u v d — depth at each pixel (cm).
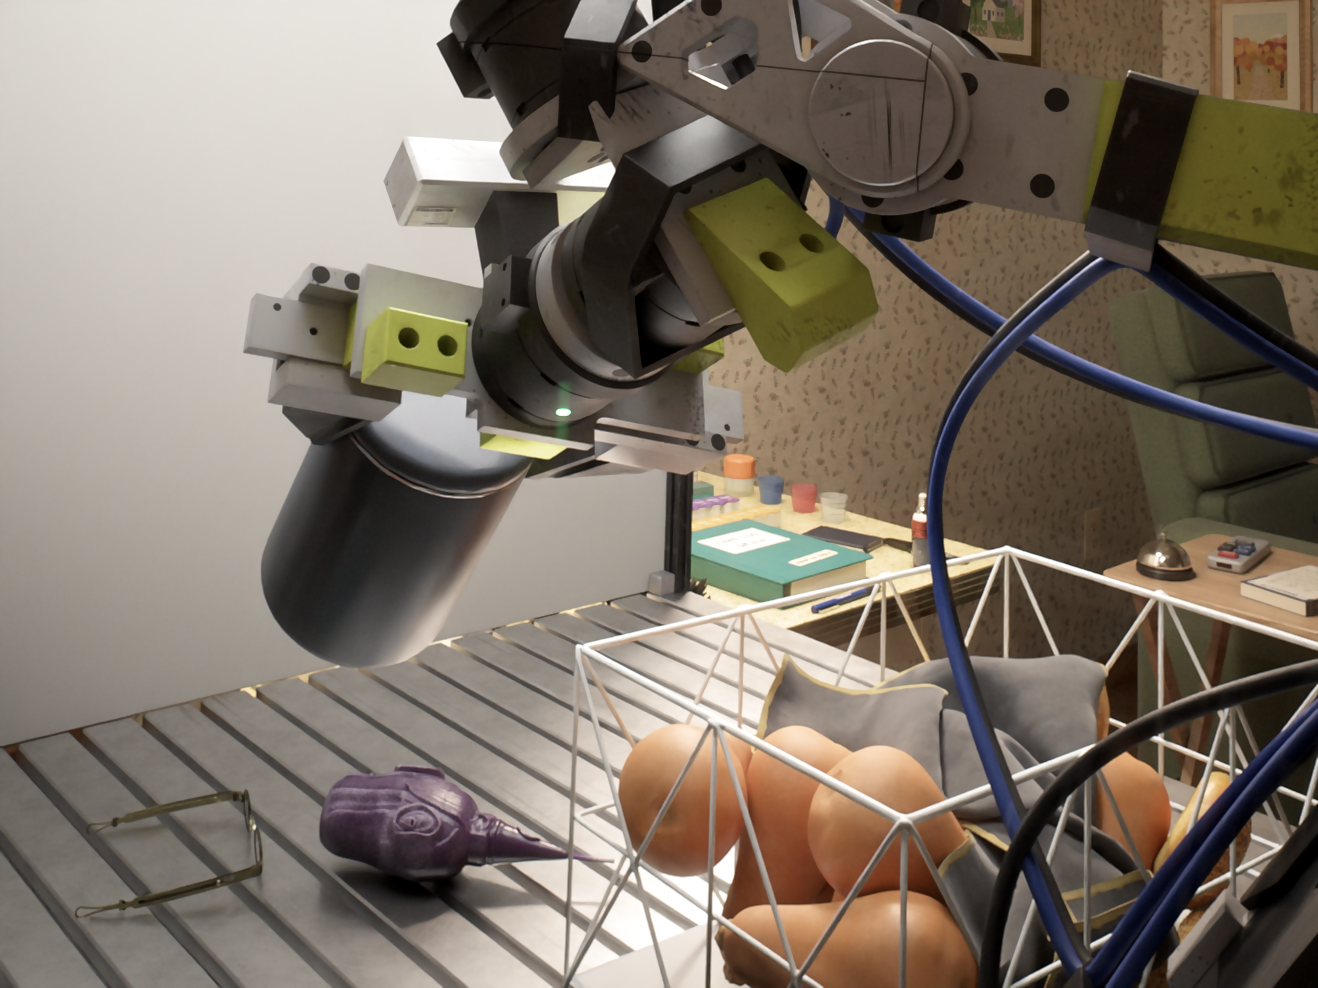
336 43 121.4
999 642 322.8
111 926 79.5
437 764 102.0
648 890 85.1
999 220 330.4
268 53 117.3
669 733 73.9
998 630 322.7
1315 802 79.8
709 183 44.4
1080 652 345.0
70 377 105.8
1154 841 79.5
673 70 43.0
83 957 76.6
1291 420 294.9
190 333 111.9
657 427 53.7
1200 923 42.3
